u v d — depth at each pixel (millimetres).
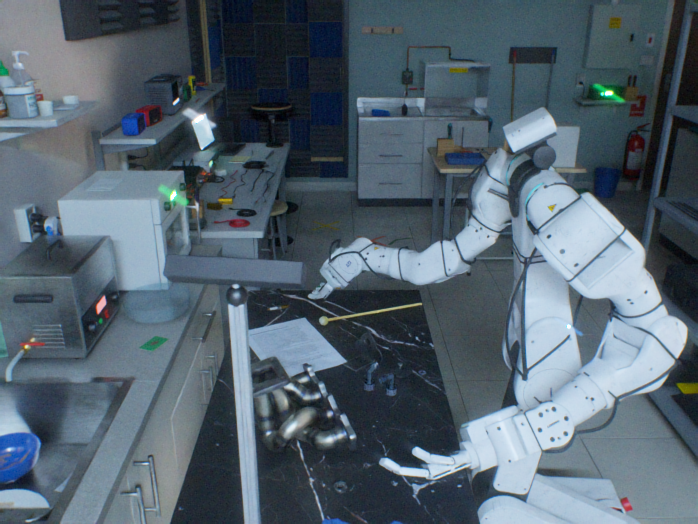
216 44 4821
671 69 5851
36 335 1592
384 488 1344
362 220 5428
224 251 2860
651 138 6086
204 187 3450
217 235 2820
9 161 2077
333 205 5809
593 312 3874
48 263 1609
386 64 5789
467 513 1280
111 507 1282
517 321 1604
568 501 1809
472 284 4242
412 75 5722
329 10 5475
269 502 1306
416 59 5777
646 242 2973
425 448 1462
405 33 5693
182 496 1322
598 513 1818
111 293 1807
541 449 1208
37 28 2276
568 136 3959
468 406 2992
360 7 5606
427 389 1679
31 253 1670
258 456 1436
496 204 1634
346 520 1262
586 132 6052
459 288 4185
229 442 1480
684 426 2662
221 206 3099
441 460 1153
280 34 5665
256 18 5606
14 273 1551
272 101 5875
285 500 1312
